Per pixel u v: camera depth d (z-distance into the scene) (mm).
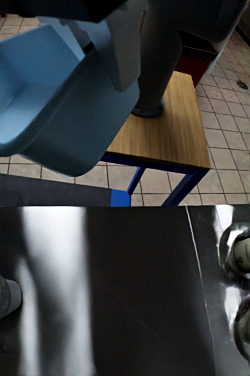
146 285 431
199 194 1682
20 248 419
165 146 573
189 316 414
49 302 384
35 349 341
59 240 441
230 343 397
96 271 427
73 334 366
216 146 1953
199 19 386
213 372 366
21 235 430
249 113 2312
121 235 469
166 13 391
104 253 446
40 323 364
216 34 403
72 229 456
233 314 428
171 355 373
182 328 401
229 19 371
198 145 597
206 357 379
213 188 1733
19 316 362
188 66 1641
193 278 452
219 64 2698
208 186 1732
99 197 1241
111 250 451
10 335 343
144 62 497
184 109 655
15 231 432
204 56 1549
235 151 1976
